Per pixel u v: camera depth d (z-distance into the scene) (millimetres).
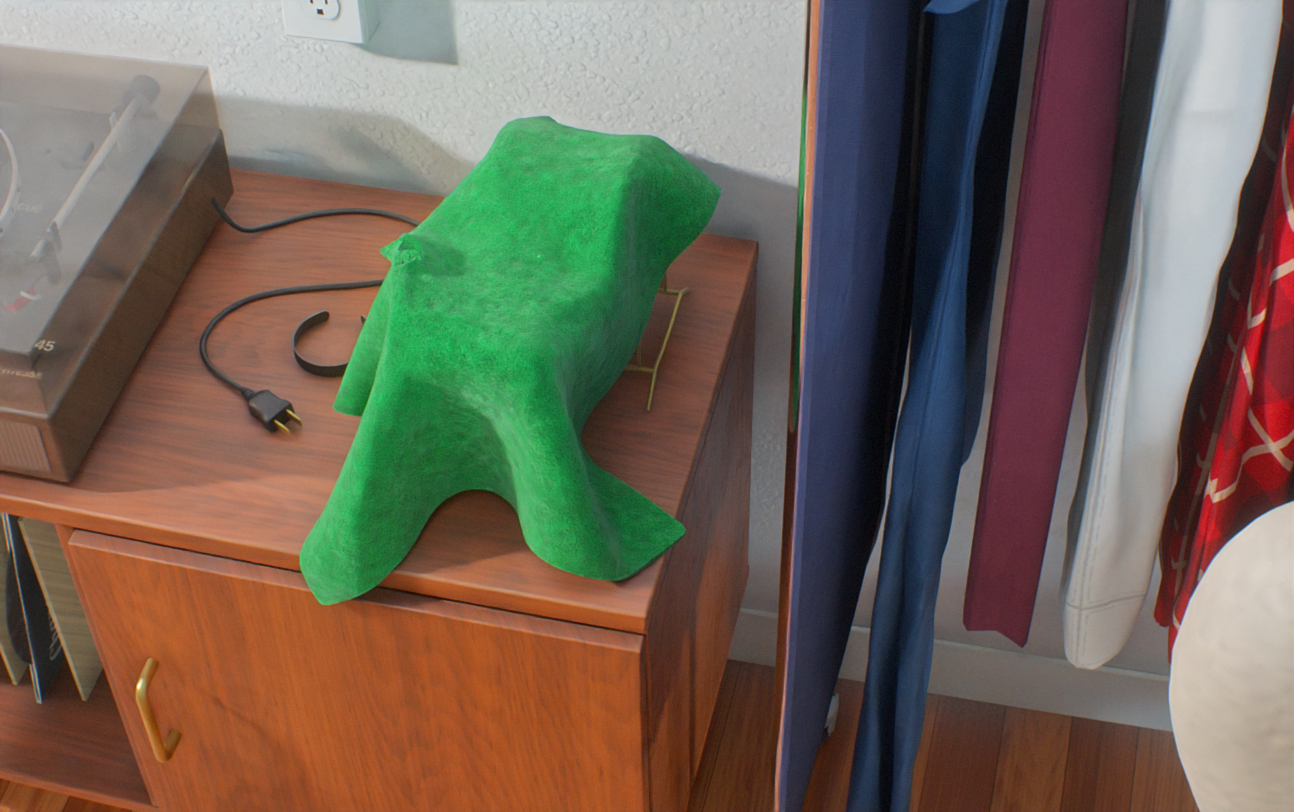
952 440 1166
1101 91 967
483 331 1430
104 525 1542
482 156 1776
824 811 2037
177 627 1591
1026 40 1561
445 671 1542
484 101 1732
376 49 1720
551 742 1575
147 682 1618
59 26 1783
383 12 1691
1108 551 1150
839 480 1203
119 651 1637
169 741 1694
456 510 1533
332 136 1800
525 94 1717
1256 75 903
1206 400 1184
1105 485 1109
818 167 960
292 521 1528
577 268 1488
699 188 1552
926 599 1253
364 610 1513
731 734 2107
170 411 1611
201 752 1717
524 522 1476
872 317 1182
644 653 1488
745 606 2118
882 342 1270
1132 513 1136
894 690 1381
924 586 1248
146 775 1806
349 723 1626
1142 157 1074
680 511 1539
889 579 1263
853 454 1241
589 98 1704
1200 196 955
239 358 1652
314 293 1705
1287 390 1028
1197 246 979
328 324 1678
